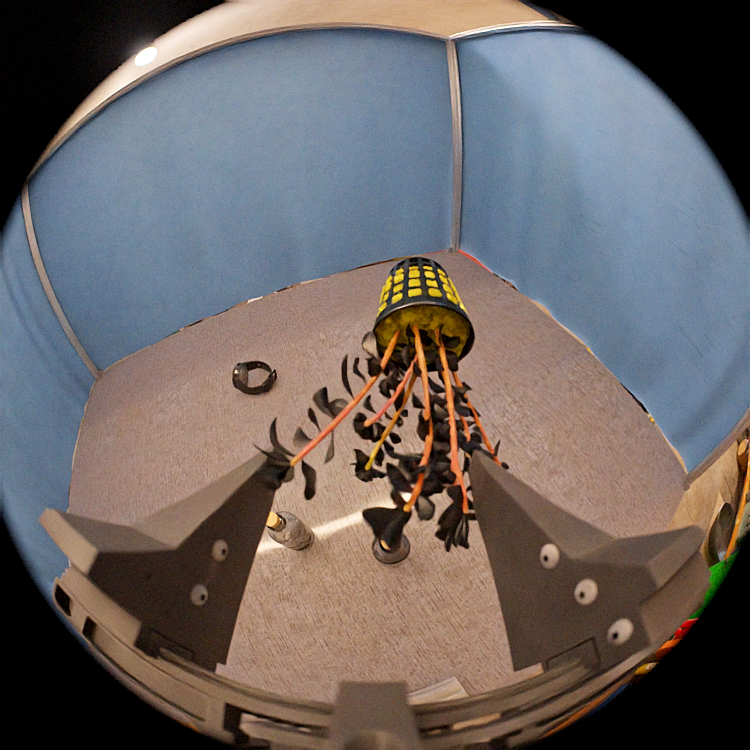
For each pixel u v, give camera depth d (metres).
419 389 0.470
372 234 0.739
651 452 0.319
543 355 0.505
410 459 0.088
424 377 0.111
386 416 0.119
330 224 0.668
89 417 0.458
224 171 0.457
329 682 0.167
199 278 0.607
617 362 0.435
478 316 0.599
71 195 0.219
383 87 0.423
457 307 0.119
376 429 0.101
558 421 0.400
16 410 0.165
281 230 0.634
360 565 0.287
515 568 0.057
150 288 0.545
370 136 0.526
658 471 0.289
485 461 0.085
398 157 0.596
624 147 0.201
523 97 0.317
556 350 0.513
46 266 0.268
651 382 0.360
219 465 0.386
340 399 0.106
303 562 0.289
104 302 0.482
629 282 0.348
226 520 0.058
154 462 0.384
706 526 0.539
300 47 0.263
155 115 0.241
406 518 0.075
